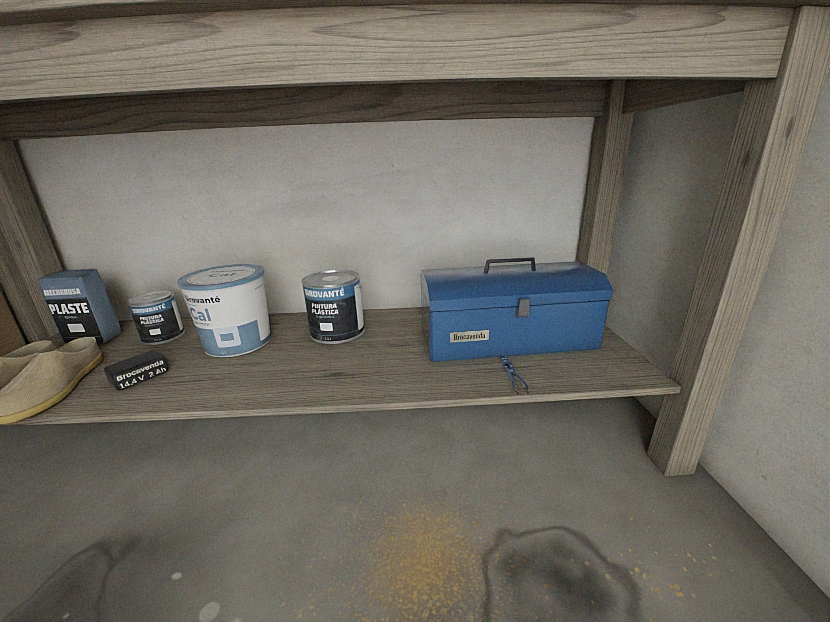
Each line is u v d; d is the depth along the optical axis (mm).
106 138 991
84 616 557
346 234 1125
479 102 939
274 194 1071
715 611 540
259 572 621
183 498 768
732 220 590
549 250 1172
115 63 463
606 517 698
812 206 555
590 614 546
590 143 1053
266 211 1088
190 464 858
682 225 835
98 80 470
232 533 691
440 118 950
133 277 1147
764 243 584
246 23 454
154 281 1155
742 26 476
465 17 462
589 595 571
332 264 1160
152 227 1091
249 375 810
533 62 485
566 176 1086
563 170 1079
